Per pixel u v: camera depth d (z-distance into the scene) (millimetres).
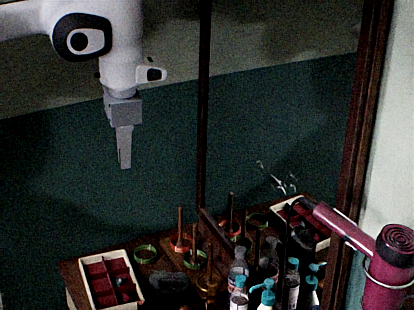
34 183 1793
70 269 1932
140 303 1747
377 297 1256
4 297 1928
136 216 2025
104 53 1278
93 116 1782
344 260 1465
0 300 1944
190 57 1839
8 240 1840
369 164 1356
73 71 1686
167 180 2015
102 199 1932
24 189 1786
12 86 1622
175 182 2034
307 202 1285
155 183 1999
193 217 2140
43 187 1813
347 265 1479
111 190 1932
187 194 2081
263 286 1800
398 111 1242
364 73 1226
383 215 1357
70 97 1719
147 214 2042
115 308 1803
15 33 1298
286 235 1360
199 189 1994
